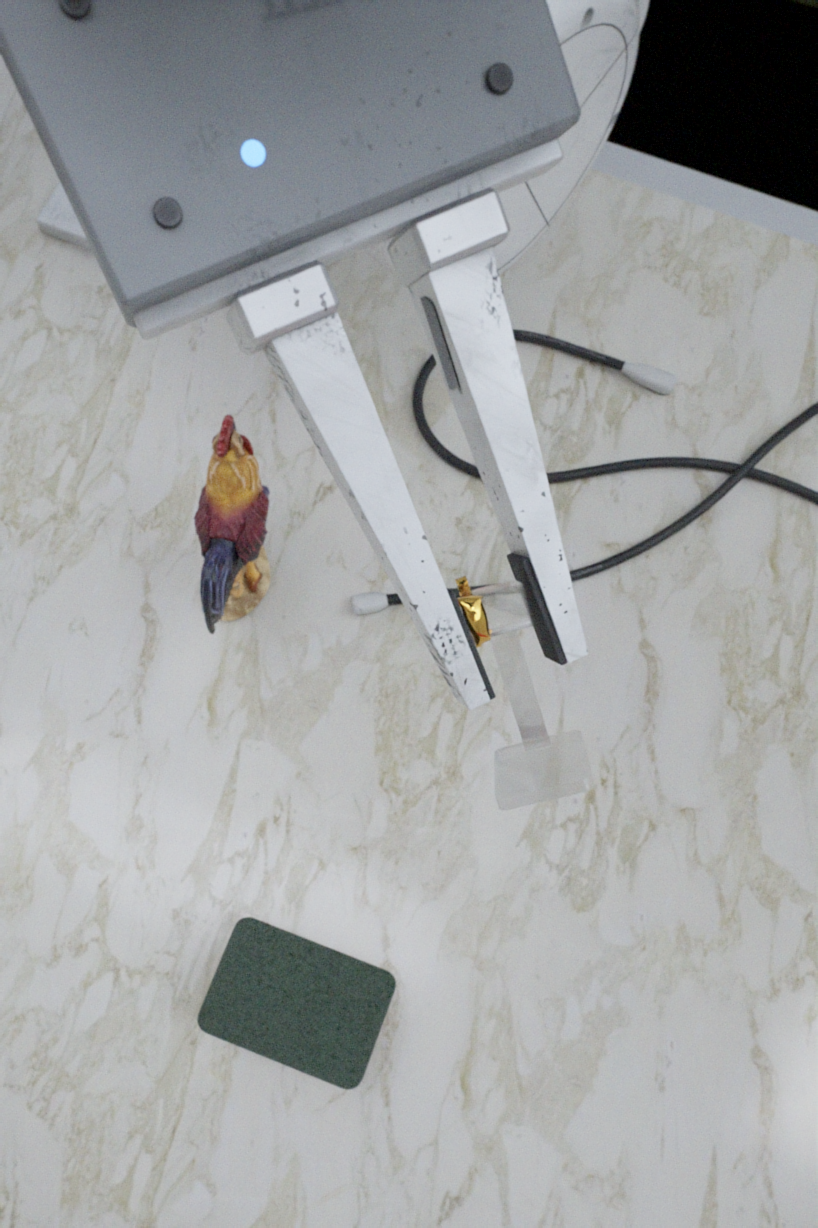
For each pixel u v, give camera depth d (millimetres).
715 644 627
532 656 622
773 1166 548
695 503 652
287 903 580
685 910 583
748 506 652
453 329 242
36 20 201
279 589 631
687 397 672
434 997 568
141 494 646
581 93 452
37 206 703
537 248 701
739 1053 563
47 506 643
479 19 219
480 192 233
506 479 254
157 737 605
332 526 643
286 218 220
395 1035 562
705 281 697
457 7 218
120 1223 535
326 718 610
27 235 697
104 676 614
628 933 579
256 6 209
